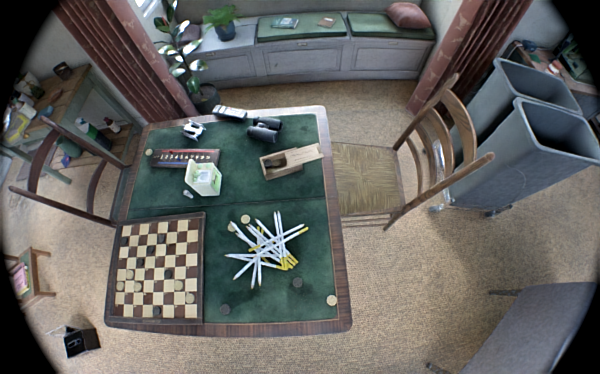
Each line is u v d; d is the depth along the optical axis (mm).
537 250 1313
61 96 1007
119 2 806
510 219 1422
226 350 1159
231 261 686
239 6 1687
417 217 1460
